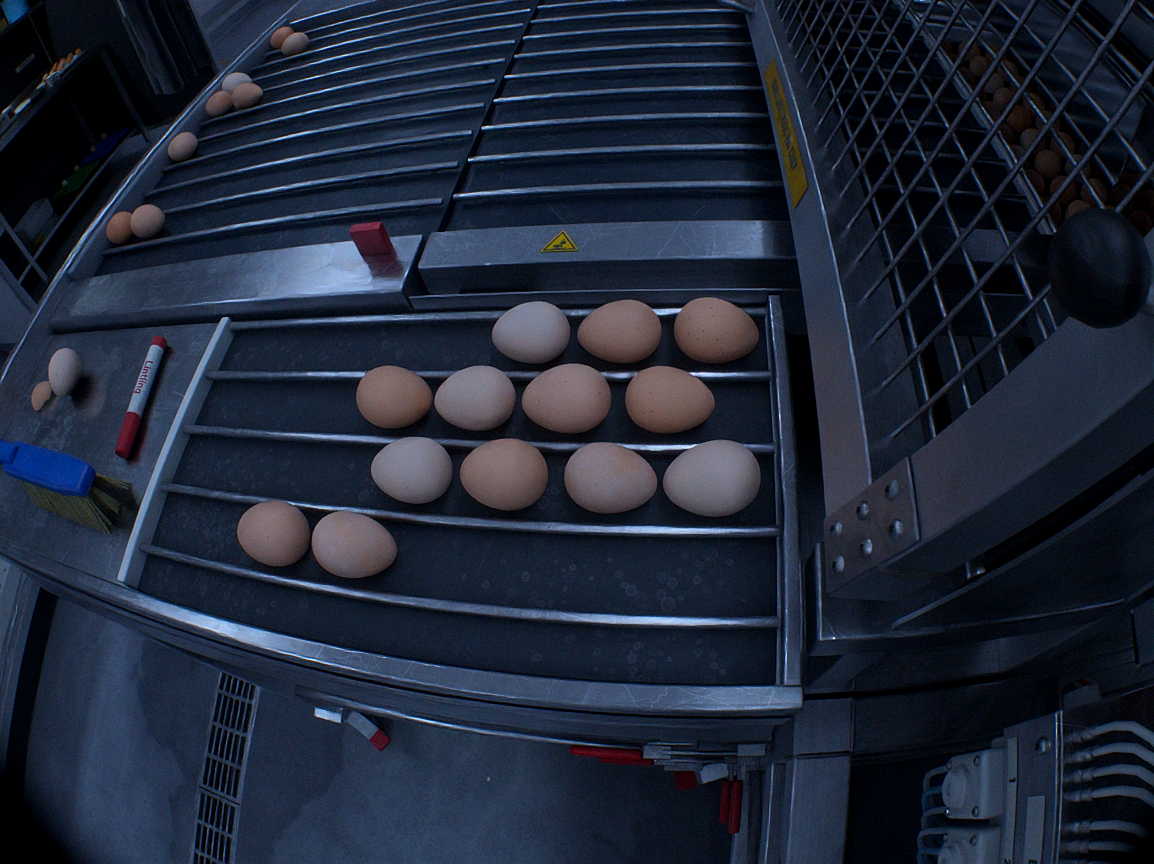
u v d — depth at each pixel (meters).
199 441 0.473
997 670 0.446
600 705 0.316
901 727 0.438
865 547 0.254
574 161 0.618
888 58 0.699
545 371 0.423
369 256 0.549
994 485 0.192
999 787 0.222
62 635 1.450
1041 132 0.207
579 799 1.154
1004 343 0.618
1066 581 0.244
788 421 0.406
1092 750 0.173
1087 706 0.192
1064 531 0.198
